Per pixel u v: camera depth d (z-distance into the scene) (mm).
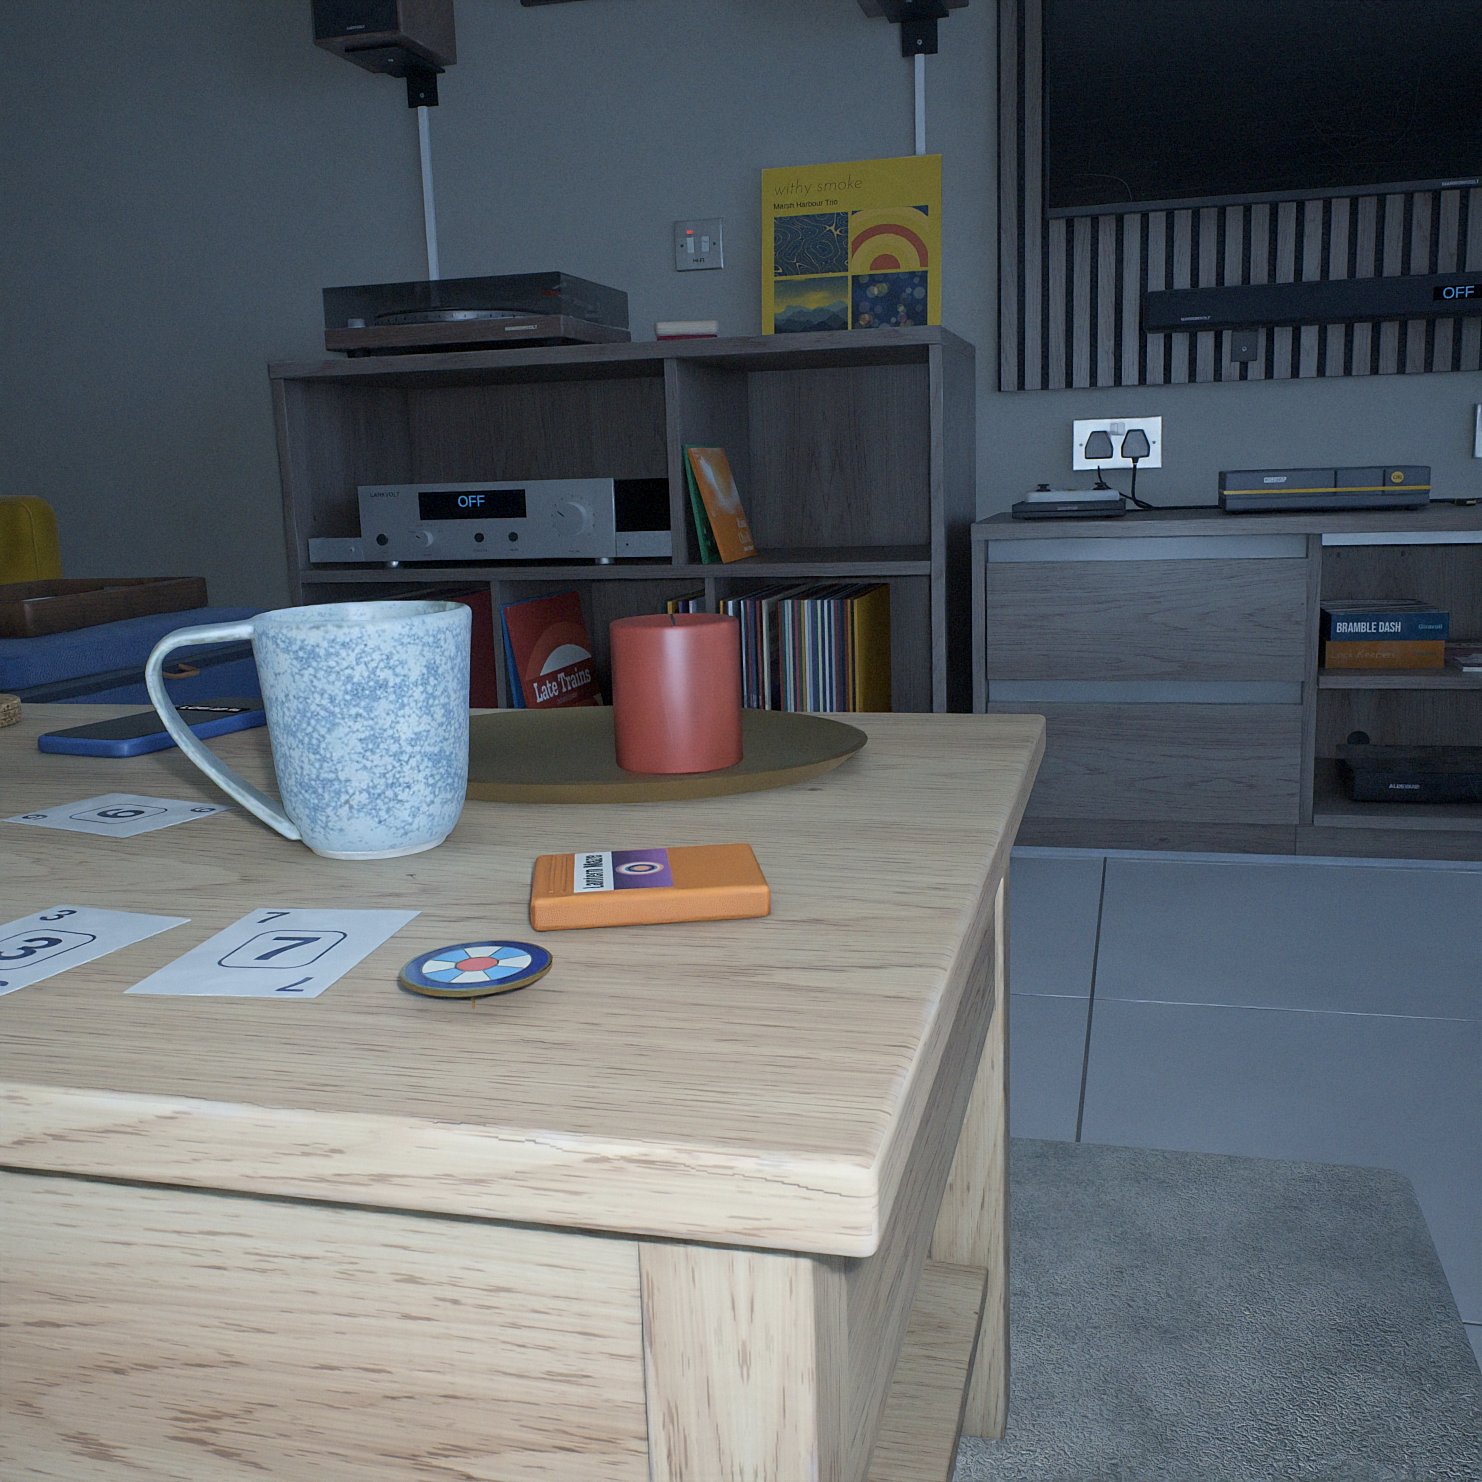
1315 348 2393
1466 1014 1598
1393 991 1672
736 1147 340
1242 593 2100
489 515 2405
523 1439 396
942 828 627
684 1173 341
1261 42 2264
